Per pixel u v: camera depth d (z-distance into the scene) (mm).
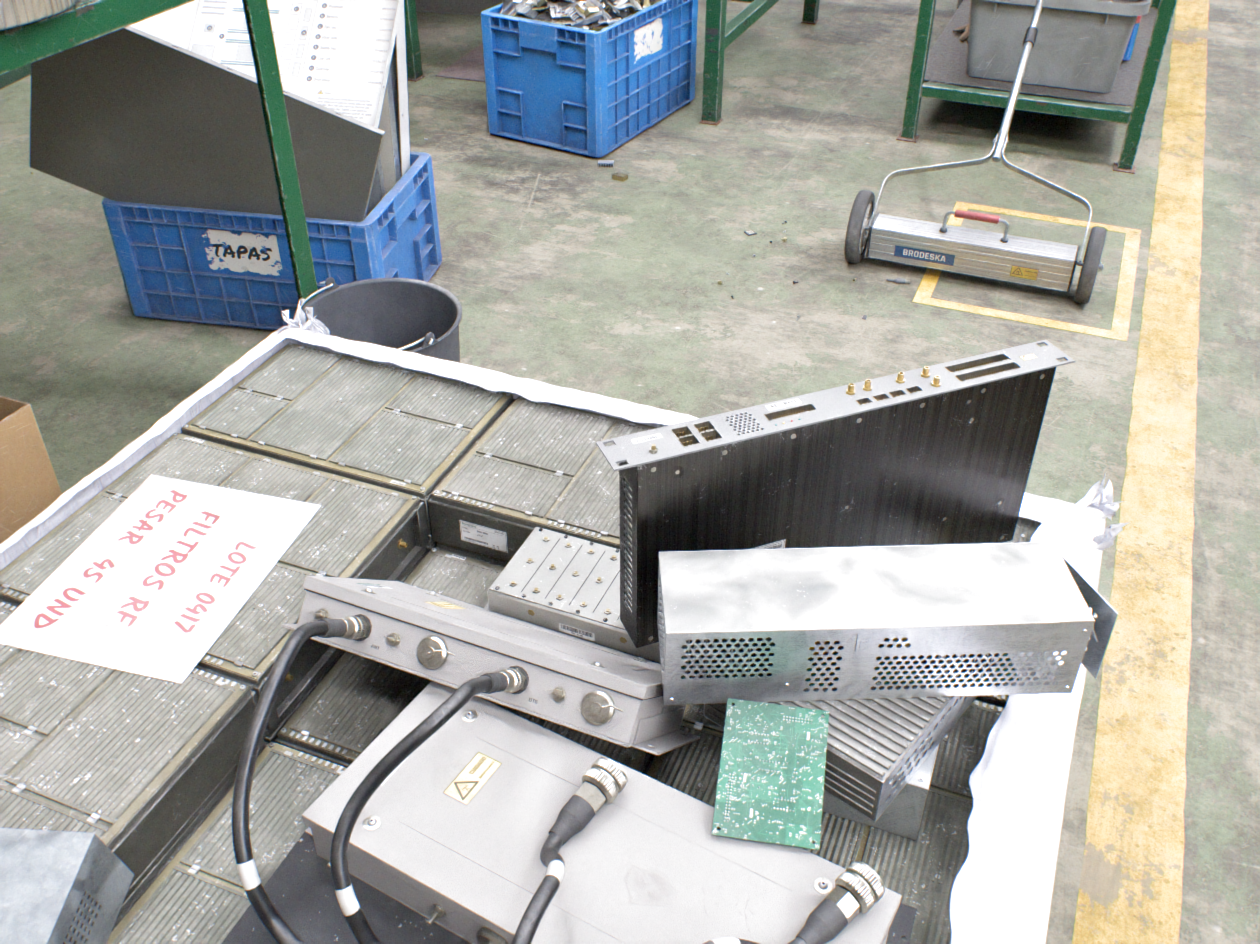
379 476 1361
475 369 1514
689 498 1049
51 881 843
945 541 1225
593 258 2870
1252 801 1572
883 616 968
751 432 1042
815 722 973
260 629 1154
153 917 980
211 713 1066
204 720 1059
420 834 933
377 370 1546
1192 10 4657
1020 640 976
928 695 1011
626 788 970
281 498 1321
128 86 2293
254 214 2405
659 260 2863
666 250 2907
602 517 1297
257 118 2287
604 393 2379
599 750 1125
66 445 2225
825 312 2655
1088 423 2298
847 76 3989
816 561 1020
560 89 3333
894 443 1111
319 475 1358
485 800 960
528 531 1302
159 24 2522
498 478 1355
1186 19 4555
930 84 3417
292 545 1257
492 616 1173
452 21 4497
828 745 972
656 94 3568
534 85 3371
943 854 1032
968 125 3616
